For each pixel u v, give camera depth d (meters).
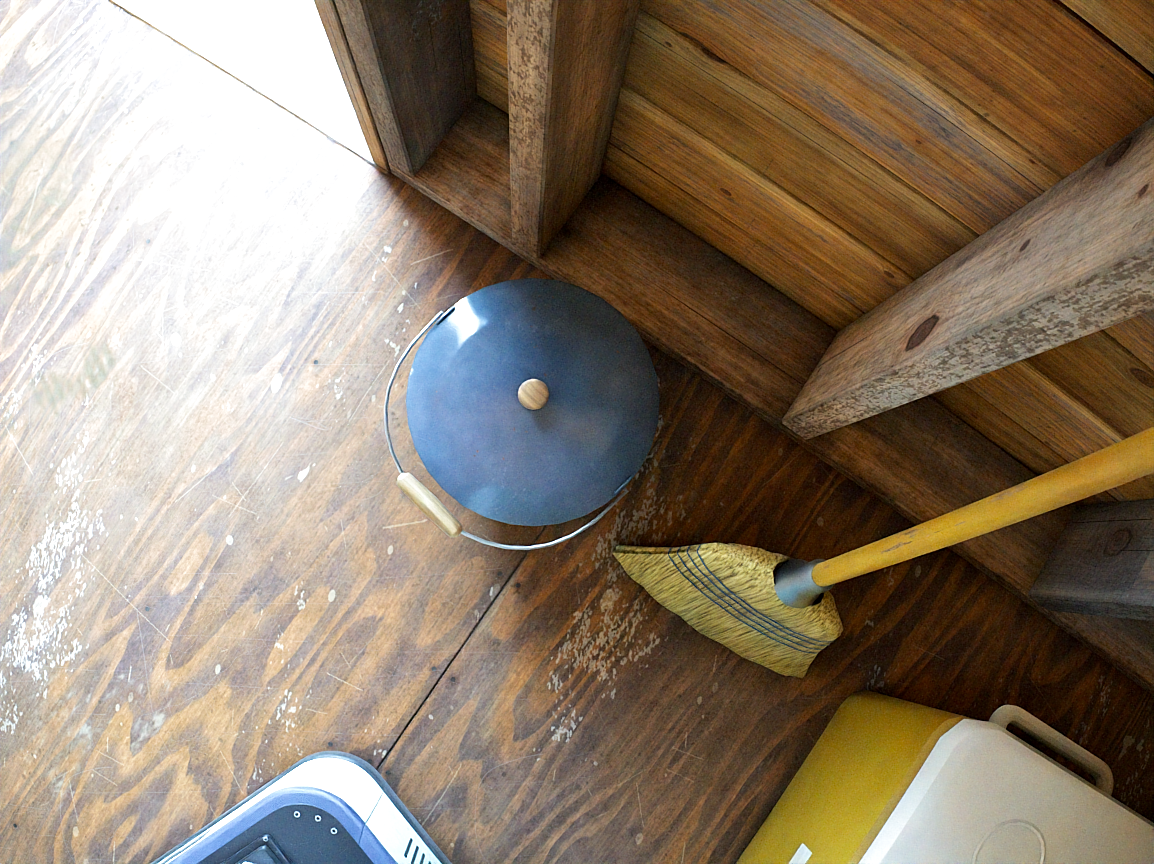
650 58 0.960
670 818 1.266
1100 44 0.563
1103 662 1.321
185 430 1.290
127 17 1.354
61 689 1.239
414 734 1.262
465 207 1.299
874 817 0.970
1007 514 0.621
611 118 1.116
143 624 1.257
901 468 1.290
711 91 0.948
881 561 0.802
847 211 1.000
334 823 0.994
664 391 1.331
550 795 1.262
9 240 1.306
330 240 1.330
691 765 1.276
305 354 1.311
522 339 1.063
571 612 1.291
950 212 0.875
